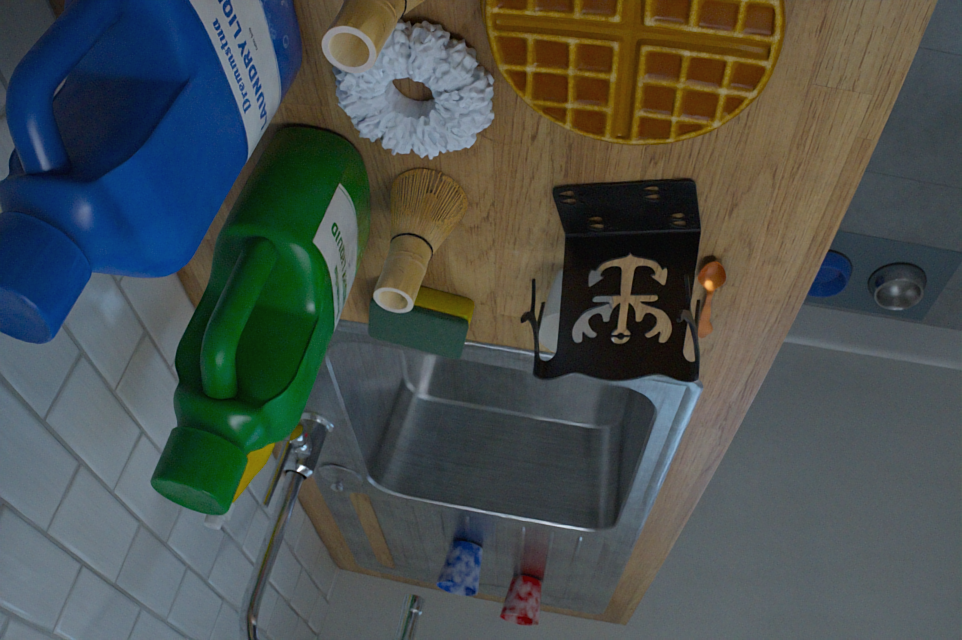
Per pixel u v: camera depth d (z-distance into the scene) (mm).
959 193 1567
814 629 1507
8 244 333
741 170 543
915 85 1390
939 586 1536
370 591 1608
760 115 500
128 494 774
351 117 551
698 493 973
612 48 444
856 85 461
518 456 1215
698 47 431
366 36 389
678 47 433
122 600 780
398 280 567
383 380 1131
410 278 573
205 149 426
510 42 458
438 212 603
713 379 761
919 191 1594
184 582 923
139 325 756
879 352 1895
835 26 433
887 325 1938
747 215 576
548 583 1416
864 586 1552
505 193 617
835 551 1605
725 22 412
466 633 1548
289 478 973
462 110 525
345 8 399
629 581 1305
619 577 1288
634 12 425
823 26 435
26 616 618
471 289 729
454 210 616
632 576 1281
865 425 1785
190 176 415
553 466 1202
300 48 529
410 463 1217
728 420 816
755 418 1814
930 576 1551
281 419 556
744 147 525
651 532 1107
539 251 665
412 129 550
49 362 621
